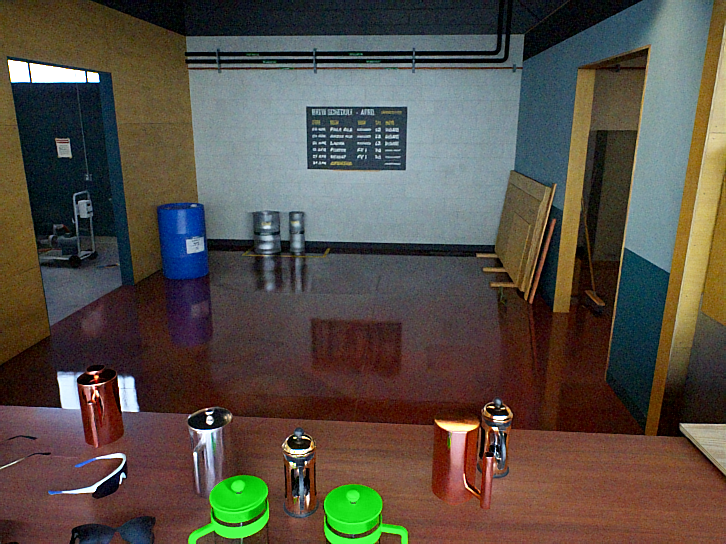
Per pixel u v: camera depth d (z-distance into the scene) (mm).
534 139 6847
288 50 7905
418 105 7965
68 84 8279
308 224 8562
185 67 7975
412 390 4076
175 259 6776
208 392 4029
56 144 8539
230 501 979
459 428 1191
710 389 2990
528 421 3664
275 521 1203
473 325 5379
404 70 7854
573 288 6314
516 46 7656
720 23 2783
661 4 3471
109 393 1461
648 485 1329
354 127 8100
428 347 4851
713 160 2917
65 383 4154
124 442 1494
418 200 8330
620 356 3977
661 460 1428
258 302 6019
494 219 8316
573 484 1331
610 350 4171
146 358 4595
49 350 4743
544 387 4134
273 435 1531
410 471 1377
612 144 7464
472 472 1220
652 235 3513
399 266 7537
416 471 1377
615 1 4253
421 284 6715
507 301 5952
